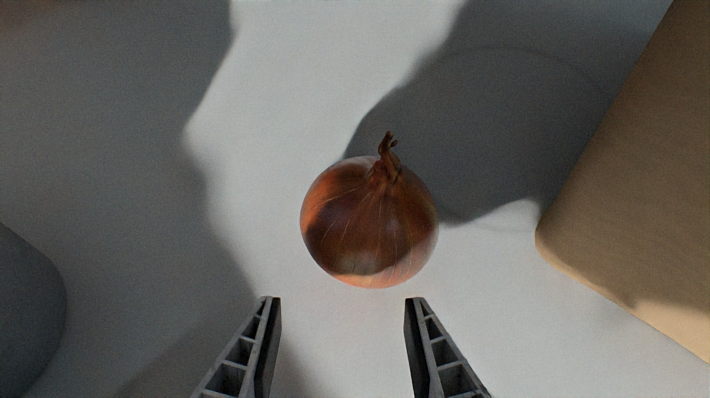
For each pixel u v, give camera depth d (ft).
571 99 0.682
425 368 0.370
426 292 0.568
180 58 0.752
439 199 0.622
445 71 0.715
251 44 0.758
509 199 0.617
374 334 0.549
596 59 0.711
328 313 0.563
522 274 0.572
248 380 0.348
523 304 0.556
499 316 0.552
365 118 0.684
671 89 0.320
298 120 0.688
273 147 0.670
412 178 0.517
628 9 0.753
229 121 0.693
